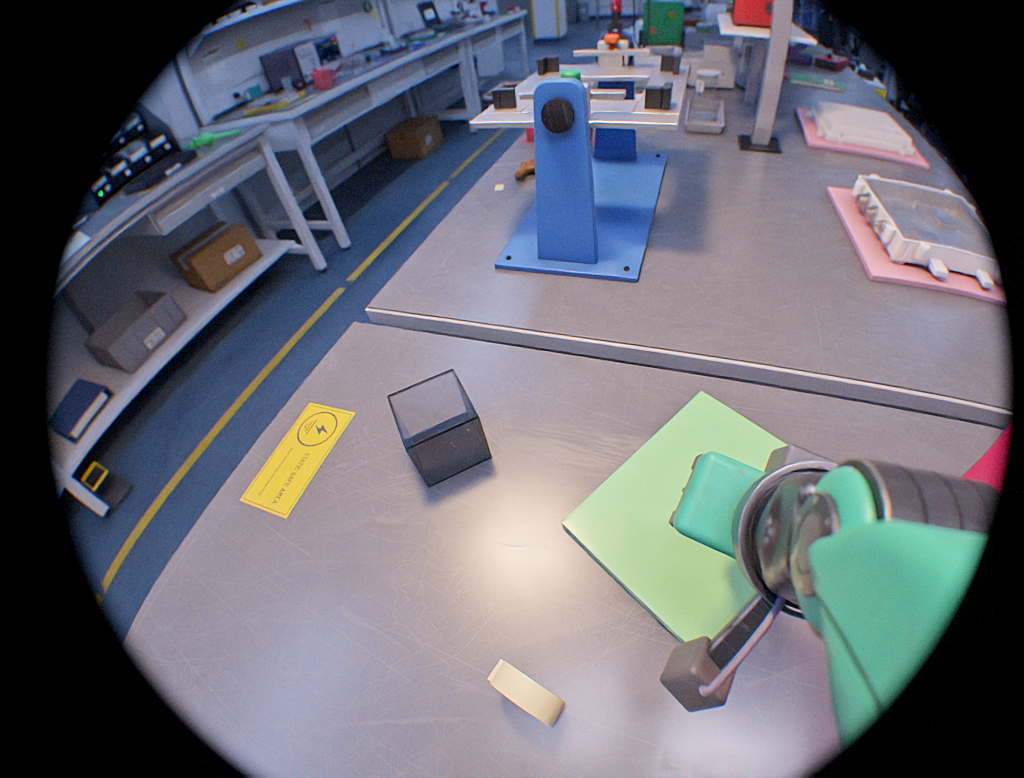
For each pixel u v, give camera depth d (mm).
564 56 6039
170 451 1624
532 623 351
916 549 61
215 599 384
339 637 355
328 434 511
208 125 2077
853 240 664
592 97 542
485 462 463
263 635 359
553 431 480
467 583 379
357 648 348
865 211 665
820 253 657
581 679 319
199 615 373
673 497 403
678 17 1825
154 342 1782
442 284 699
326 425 521
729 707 292
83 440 1463
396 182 3195
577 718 300
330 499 451
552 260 694
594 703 306
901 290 580
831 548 92
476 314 636
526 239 747
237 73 2198
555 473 445
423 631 354
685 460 428
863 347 514
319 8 2588
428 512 430
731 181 851
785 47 788
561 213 624
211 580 397
